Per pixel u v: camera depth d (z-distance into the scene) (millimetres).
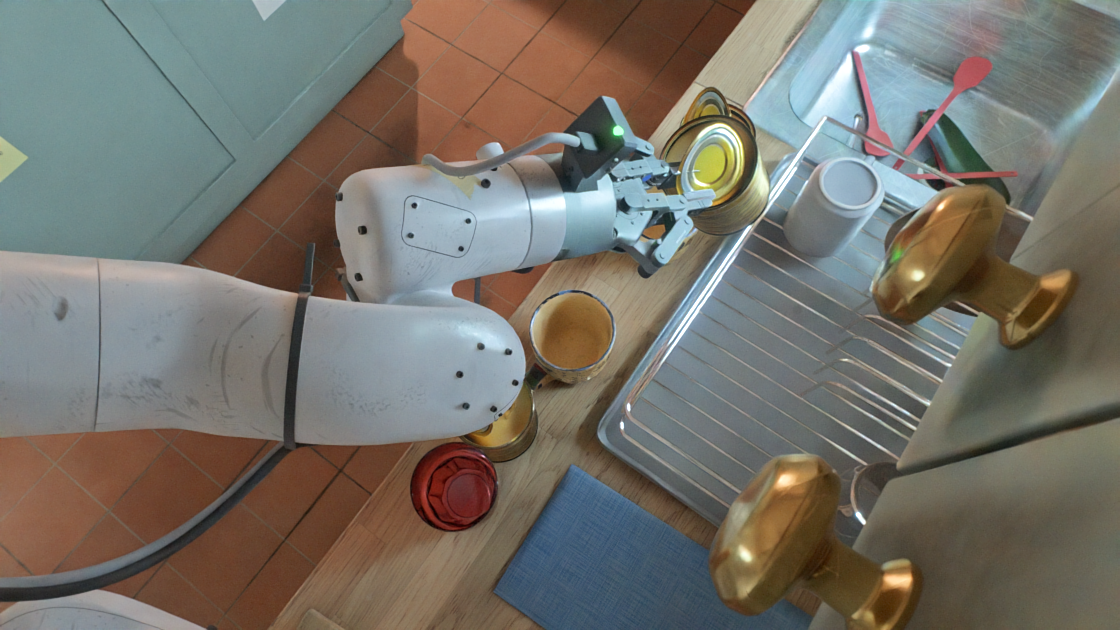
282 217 1875
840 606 122
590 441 714
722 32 2041
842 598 121
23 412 282
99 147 1419
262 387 309
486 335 357
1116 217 138
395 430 336
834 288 760
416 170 387
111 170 1471
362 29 1874
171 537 294
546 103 1976
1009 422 125
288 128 1832
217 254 1842
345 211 382
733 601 120
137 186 1548
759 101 852
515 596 660
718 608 650
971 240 131
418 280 389
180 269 326
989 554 104
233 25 1525
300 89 1802
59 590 256
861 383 721
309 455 1639
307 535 1574
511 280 1782
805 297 757
